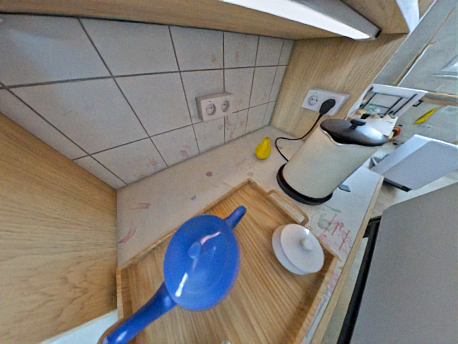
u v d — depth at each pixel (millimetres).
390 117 1213
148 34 214
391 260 267
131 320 123
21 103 176
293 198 341
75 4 128
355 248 254
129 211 317
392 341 175
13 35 142
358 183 386
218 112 380
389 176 1269
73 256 170
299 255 187
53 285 135
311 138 269
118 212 315
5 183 139
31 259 129
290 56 466
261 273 222
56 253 153
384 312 209
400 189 1264
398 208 360
